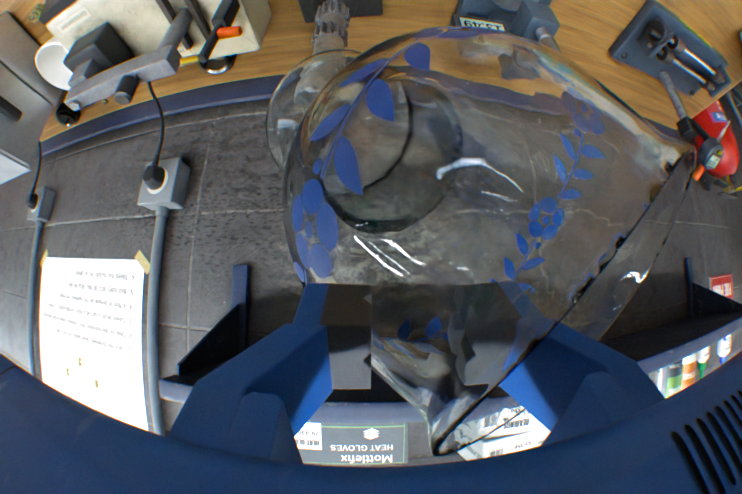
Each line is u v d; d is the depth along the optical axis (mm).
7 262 434
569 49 377
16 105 205
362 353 54
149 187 412
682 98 377
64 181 479
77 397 379
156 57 207
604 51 353
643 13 230
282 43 413
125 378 397
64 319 412
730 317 258
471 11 322
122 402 386
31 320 393
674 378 254
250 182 470
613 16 273
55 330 406
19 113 210
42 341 398
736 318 234
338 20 270
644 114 484
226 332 369
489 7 309
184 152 484
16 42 149
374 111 64
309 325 50
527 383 51
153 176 399
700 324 299
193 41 282
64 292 424
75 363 395
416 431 394
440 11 352
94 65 215
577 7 285
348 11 281
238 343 404
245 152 482
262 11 300
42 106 269
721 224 469
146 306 426
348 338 52
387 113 62
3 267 430
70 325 411
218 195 466
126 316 420
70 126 442
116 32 219
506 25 304
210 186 469
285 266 443
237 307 410
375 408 223
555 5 296
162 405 392
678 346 228
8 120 196
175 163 431
